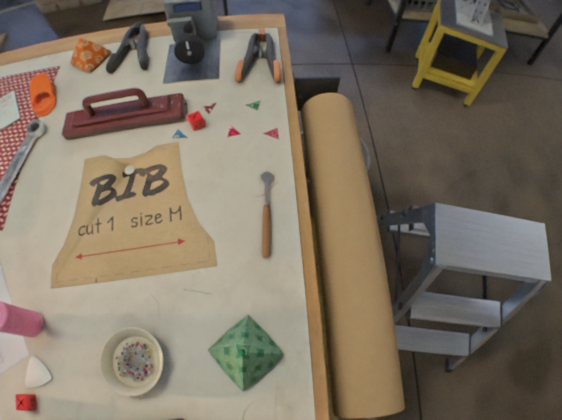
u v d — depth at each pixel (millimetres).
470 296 1363
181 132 604
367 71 1891
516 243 787
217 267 505
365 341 486
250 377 422
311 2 2179
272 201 548
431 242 819
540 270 756
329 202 590
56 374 436
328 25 2067
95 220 535
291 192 554
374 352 478
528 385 1193
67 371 439
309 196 1325
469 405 1180
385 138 1693
